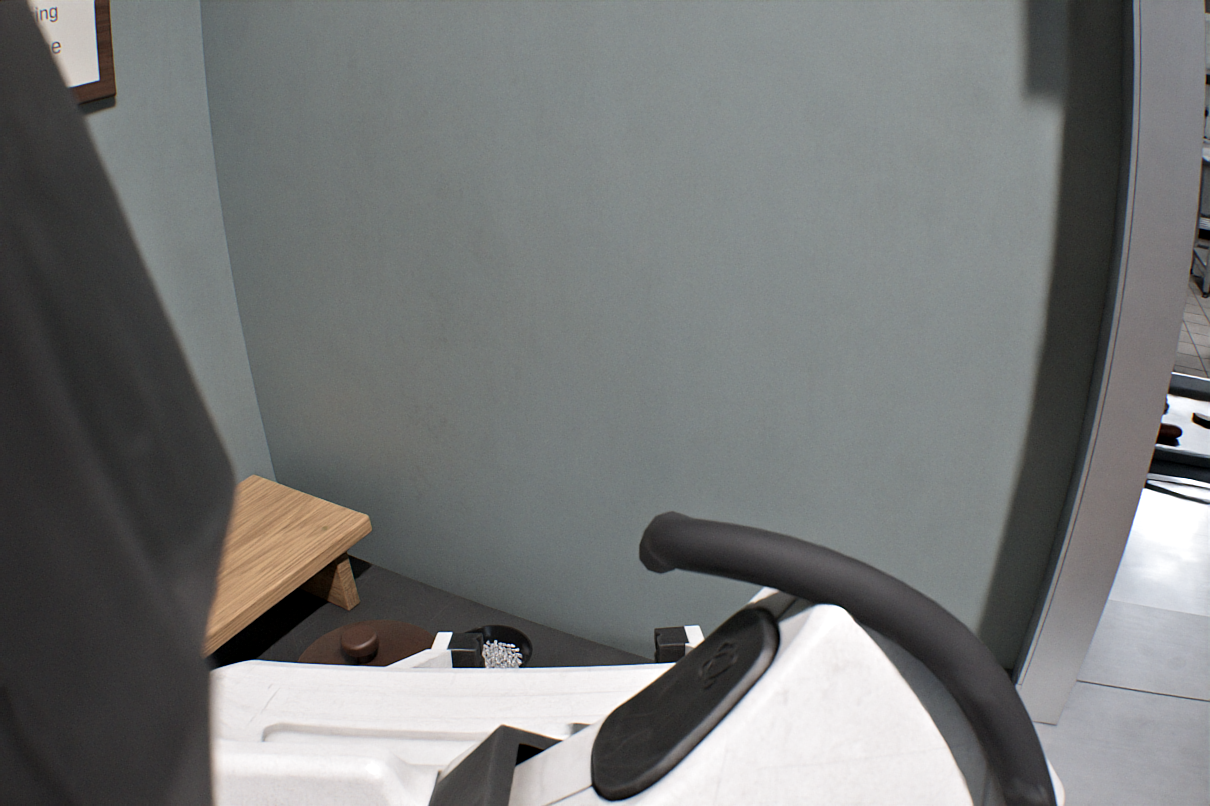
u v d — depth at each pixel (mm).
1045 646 505
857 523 610
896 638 94
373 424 830
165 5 686
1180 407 1067
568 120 591
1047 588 501
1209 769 439
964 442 543
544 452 732
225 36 723
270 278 823
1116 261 411
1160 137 352
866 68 475
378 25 633
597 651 756
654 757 97
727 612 707
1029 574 553
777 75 505
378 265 739
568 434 711
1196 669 537
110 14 631
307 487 937
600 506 726
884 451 576
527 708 195
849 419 581
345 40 655
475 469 783
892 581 96
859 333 551
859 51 472
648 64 544
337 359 818
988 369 514
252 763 148
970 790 97
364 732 183
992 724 91
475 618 806
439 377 757
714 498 665
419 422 795
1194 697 510
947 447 551
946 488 563
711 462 652
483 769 106
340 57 665
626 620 769
